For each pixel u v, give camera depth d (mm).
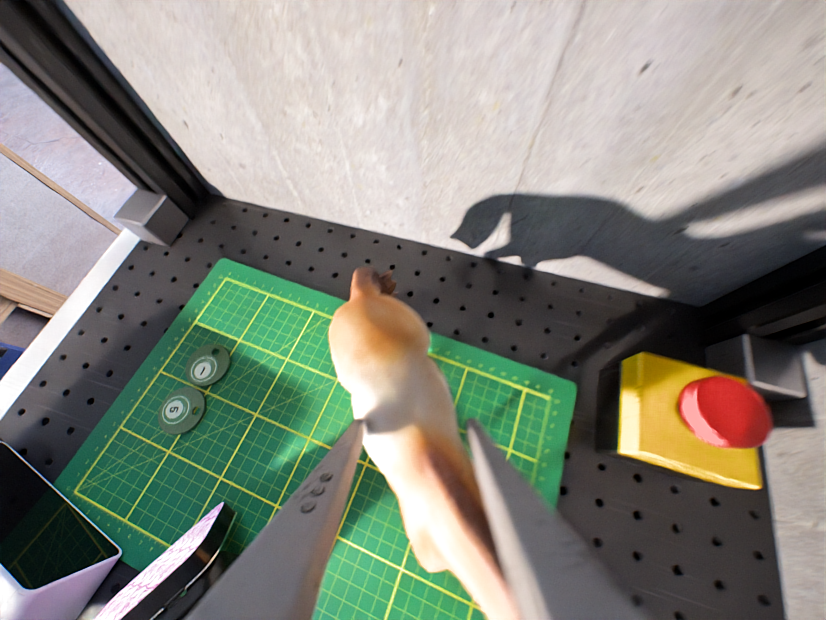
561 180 211
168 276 313
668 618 199
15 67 212
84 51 223
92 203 1556
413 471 124
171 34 200
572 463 236
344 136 231
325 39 176
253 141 263
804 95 138
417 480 122
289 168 280
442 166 229
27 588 167
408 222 299
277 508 227
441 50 164
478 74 169
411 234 315
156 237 312
